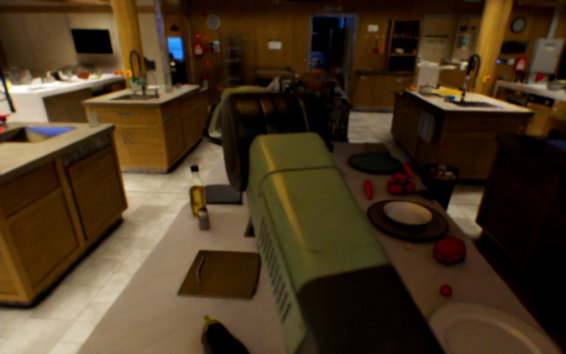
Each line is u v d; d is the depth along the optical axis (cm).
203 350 74.3
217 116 50.0
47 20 635.9
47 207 211.4
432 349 17.9
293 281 20.4
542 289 208.1
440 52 1256.3
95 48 631.6
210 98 839.9
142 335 77.9
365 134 597.9
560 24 721.4
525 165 229.3
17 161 192.3
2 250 182.9
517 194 236.7
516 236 236.2
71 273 237.0
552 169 200.2
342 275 20.3
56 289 221.8
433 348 17.9
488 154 370.2
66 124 275.8
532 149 223.3
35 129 267.8
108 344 75.5
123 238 279.2
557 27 724.1
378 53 768.6
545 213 207.3
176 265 102.1
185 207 137.3
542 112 494.4
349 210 24.2
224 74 751.7
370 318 18.6
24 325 193.8
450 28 1221.2
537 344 74.4
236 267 100.5
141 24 627.2
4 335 187.2
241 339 77.1
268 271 25.5
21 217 190.7
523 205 229.9
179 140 440.4
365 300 19.3
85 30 619.6
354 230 22.9
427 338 18.3
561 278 193.2
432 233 118.2
